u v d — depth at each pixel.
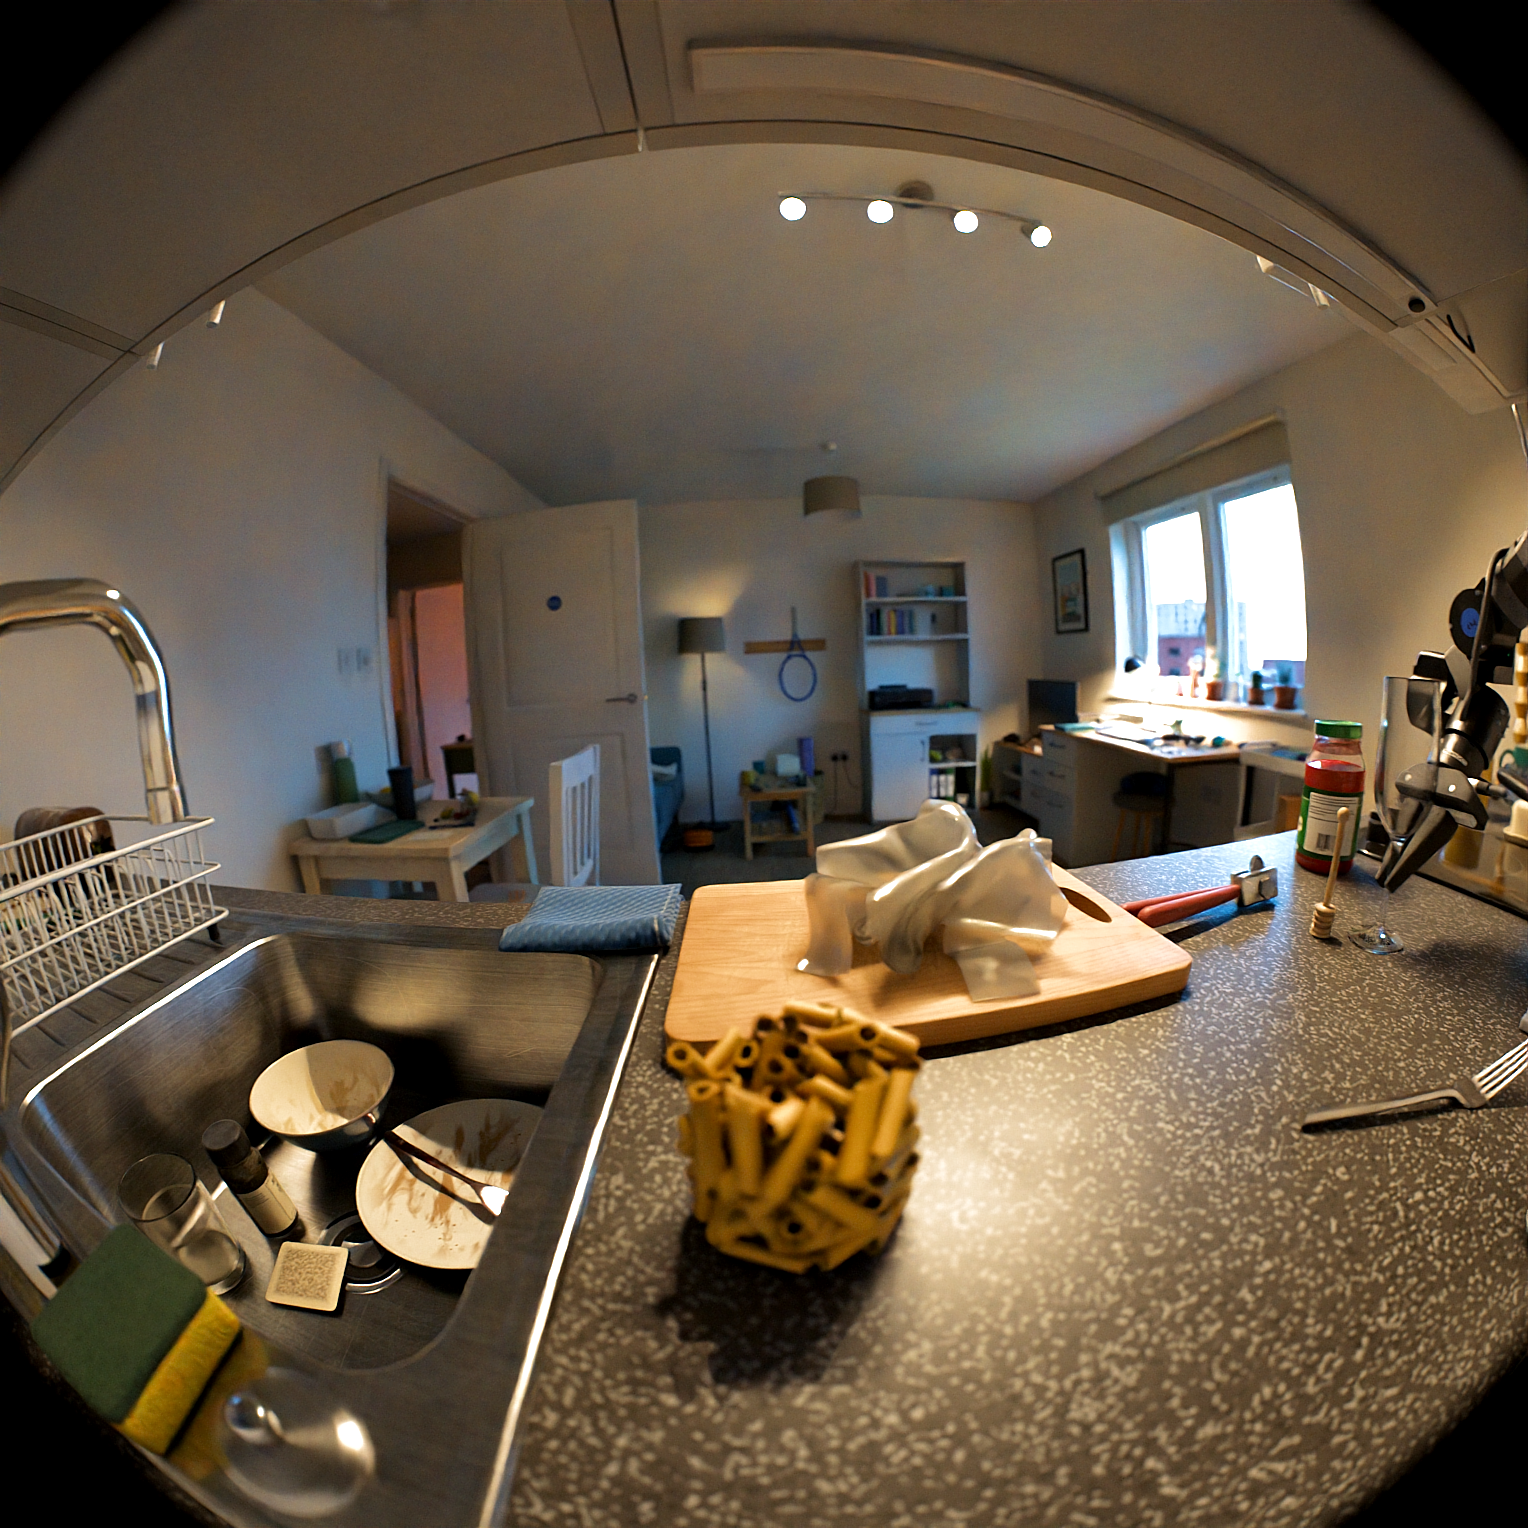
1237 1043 0.245
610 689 2.747
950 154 0.200
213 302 0.189
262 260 0.179
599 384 2.090
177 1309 0.054
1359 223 0.122
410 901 0.547
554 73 0.129
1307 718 1.746
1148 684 2.776
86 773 0.635
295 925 0.455
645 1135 0.245
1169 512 2.677
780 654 4.209
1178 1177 0.171
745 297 1.562
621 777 2.813
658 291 1.483
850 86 0.148
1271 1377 0.058
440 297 1.269
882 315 1.679
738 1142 0.159
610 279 1.381
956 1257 0.162
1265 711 1.962
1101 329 1.580
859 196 1.025
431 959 0.446
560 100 0.148
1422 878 0.351
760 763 3.828
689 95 0.159
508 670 2.723
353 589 1.667
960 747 4.282
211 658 1.035
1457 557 0.897
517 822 1.824
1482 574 0.804
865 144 0.200
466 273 1.190
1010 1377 0.104
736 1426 0.097
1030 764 3.757
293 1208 0.257
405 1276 0.244
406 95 0.111
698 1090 0.187
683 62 0.136
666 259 1.317
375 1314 0.202
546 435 2.533
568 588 2.671
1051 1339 0.115
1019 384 2.142
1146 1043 0.271
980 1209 0.185
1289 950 0.321
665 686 4.220
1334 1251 0.093
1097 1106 0.232
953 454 3.119
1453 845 0.382
